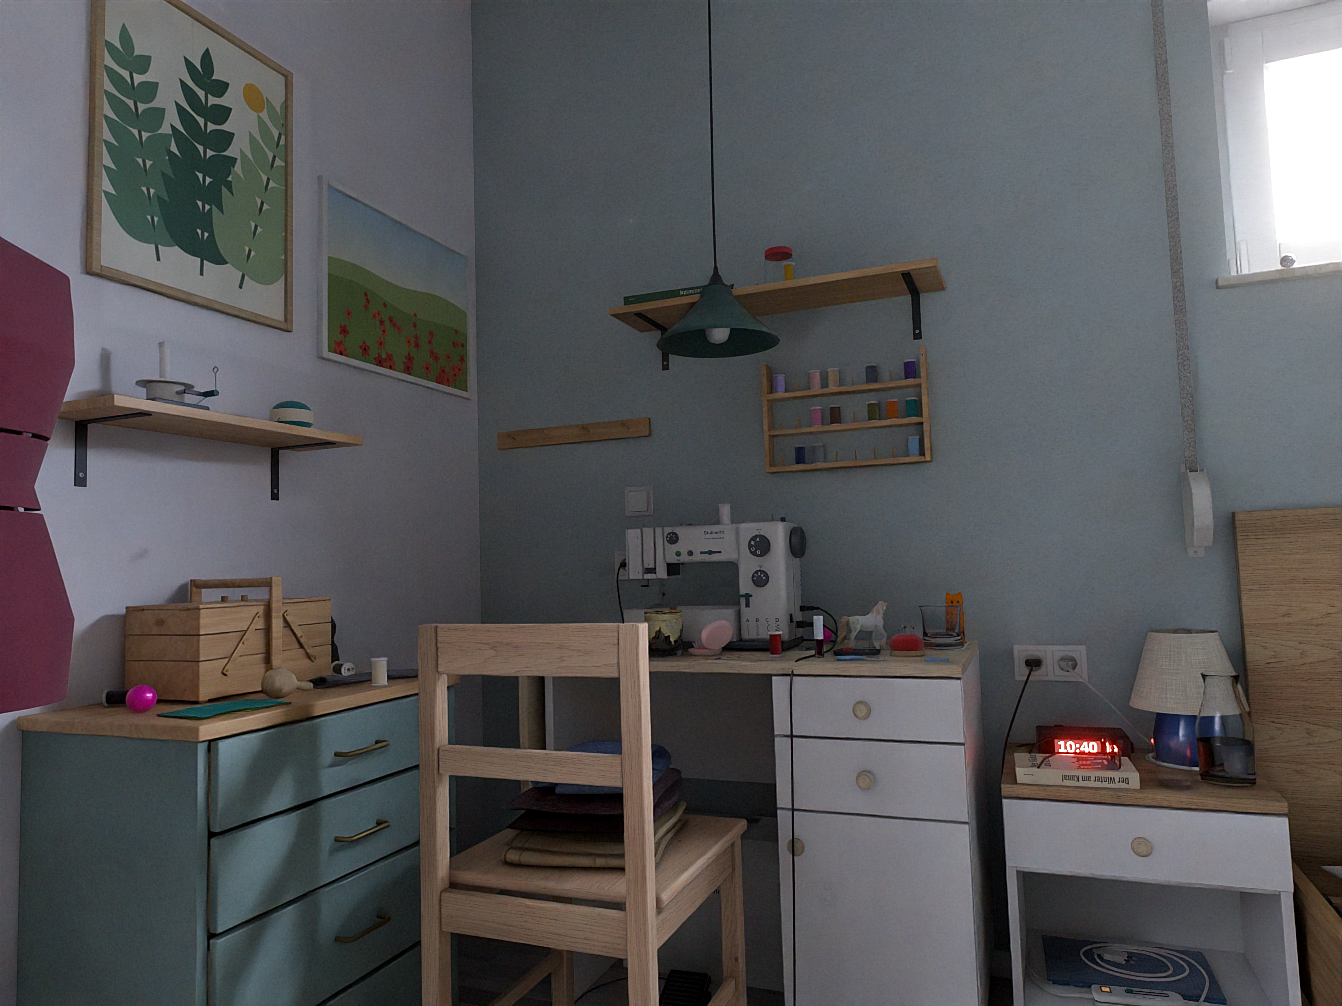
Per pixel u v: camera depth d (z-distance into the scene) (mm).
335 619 2050
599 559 2447
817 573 2213
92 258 1542
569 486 2495
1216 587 1885
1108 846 1579
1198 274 1930
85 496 1525
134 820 1297
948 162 2146
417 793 1662
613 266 2480
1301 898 1517
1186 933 1857
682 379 2381
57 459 1485
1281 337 1865
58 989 1339
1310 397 1840
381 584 2200
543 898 2442
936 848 1595
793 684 1710
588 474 2474
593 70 2539
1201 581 1896
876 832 1636
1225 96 2045
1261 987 1673
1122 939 1899
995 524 2060
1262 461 1866
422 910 1424
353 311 2151
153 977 1266
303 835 1404
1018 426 2053
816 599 2211
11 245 1104
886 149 2205
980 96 2126
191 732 1252
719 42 2394
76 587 1502
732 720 2240
